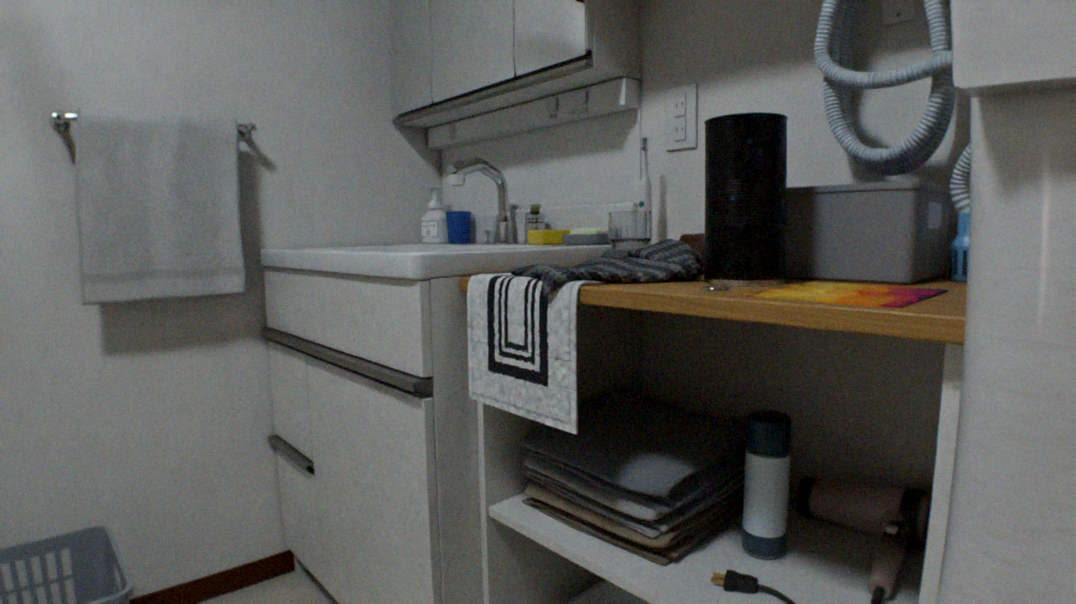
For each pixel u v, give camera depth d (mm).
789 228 785
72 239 1173
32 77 1094
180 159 1237
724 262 719
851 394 932
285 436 1426
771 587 735
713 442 900
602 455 877
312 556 1365
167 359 1317
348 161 1588
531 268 812
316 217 1539
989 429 326
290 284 1311
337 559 1245
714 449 883
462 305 950
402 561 1014
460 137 1613
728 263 715
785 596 698
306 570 1543
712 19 1083
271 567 1497
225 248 1321
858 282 730
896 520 782
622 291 694
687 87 1129
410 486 968
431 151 1759
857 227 719
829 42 837
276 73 1443
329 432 1210
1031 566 304
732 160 702
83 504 1205
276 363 1429
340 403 1154
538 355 798
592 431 953
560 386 770
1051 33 259
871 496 837
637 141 1230
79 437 1198
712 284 740
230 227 1324
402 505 995
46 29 1102
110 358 1236
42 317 1141
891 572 696
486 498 986
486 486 984
